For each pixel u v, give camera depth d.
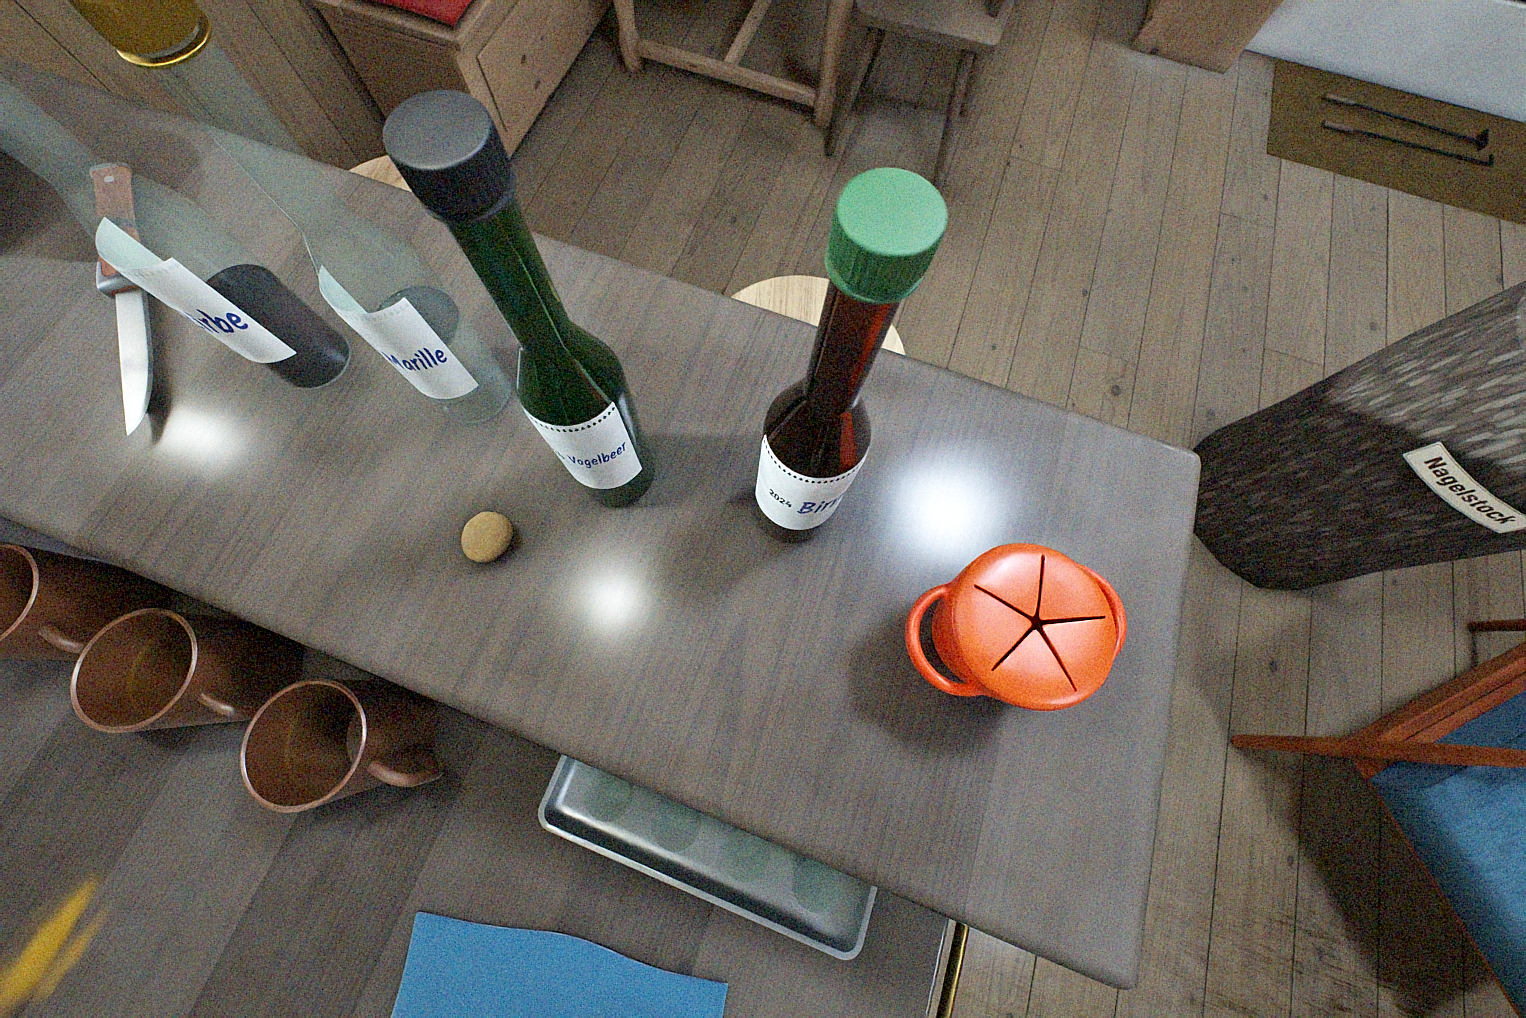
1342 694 1.453
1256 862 1.332
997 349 1.751
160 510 0.415
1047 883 0.352
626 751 0.371
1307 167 2.006
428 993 0.492
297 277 0.480
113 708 0.468
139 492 0.419
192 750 0.551
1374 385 1.142
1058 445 0.445
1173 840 1.342
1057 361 1.742
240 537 0.410
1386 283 1.858
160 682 0.518
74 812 0.533
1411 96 2.121
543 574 0.406
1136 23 2.222
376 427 0.439
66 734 0.553
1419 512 1.102
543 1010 0.489
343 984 0.496
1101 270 1.851
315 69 1.622
